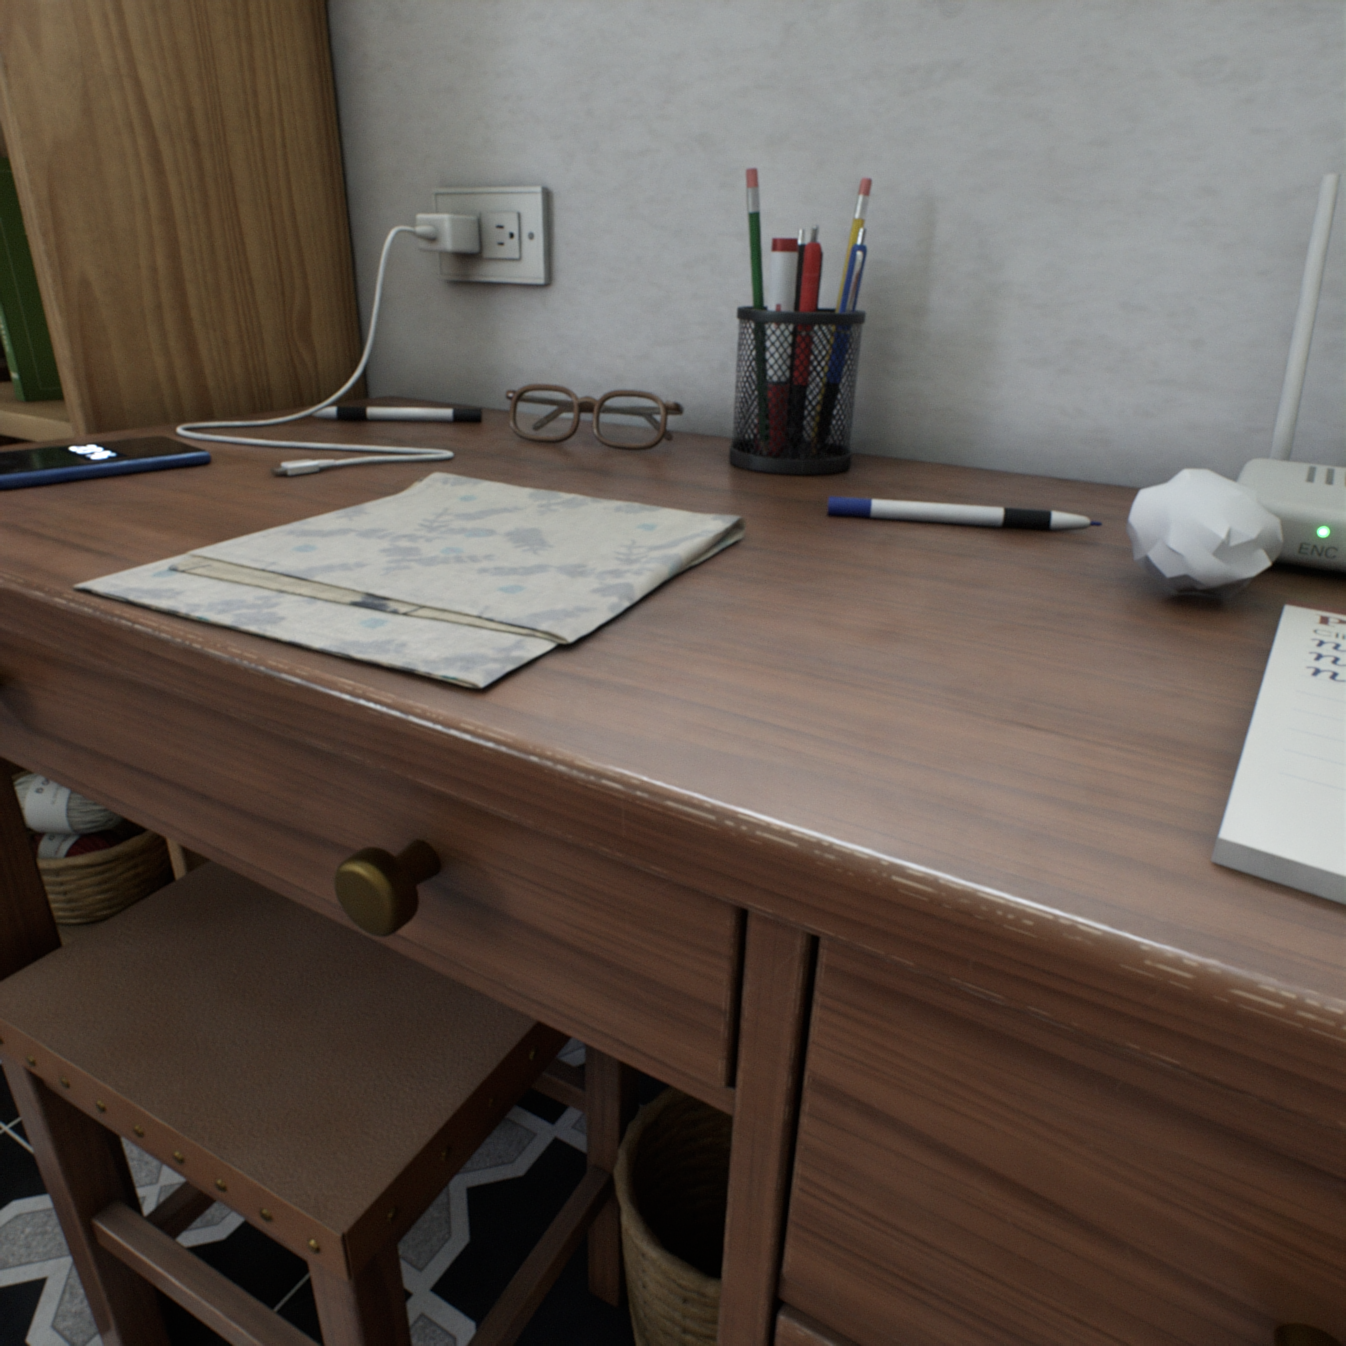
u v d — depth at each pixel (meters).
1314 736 0.256
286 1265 0.879
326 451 0.624
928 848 0.213
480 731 0.262
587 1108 0.767
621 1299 0.850
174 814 0.417
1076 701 0.289
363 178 0.822
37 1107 0.609
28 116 0.610
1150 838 0.219
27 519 0.448
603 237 0.725
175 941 0.653
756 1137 0.295
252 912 0.688
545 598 0.347
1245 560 0.361
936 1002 0.242
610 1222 0.808
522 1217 0.930
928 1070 0.251
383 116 0.790
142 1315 0.722
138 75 0.662
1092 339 0.581
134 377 0.707
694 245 0.690
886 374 0.652
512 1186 0.961
